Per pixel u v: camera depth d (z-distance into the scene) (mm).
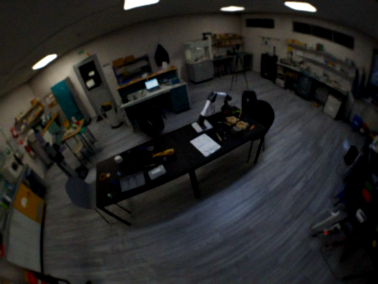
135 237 1508
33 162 2419
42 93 3149
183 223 1596
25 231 982
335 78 2119
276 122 2642
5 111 1571
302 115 2627
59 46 1859
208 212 1651
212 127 1760
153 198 1946
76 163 2841
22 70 1395
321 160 1671
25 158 2132
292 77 3694
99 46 3356
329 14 959
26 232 992
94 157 2886
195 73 4536
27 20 371
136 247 1396
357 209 447
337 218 627
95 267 1124
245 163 2097
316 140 2004
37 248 1013
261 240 1195
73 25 1250
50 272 825
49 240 1326
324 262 572
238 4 2411
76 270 1020
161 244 1412
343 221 534
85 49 3195
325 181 1387
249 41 4690
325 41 1861
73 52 3049
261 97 3499
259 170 1938
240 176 1948
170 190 2008
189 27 4073
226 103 1795
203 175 2103
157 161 1512
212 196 1814
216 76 5198
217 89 4255
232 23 4419
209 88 4403
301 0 996
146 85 3155
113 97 4549
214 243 1325
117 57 3828
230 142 1520
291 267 780
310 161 1747
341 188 1154
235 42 4868
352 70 1444
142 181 1340
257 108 1968
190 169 1376
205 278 1007
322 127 2187
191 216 1653
